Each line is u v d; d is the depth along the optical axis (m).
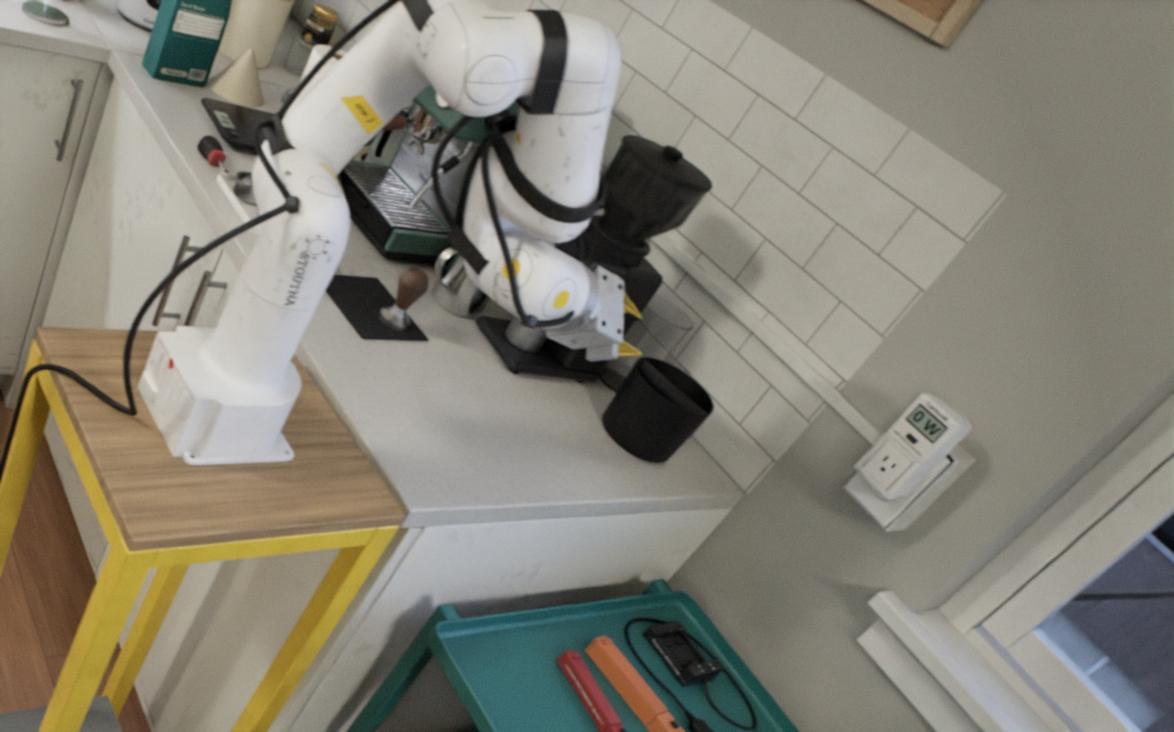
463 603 1.310
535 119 0.853
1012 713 1.134
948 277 1.189
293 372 1.034
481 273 1.001
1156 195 1.000
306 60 2.218
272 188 0.906
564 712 1.168
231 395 0.962
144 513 0.907
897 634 1.211
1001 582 1.195
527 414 1.360
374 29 0.910
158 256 1.695
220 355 0.973
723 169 1.457
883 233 1.257
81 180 2.022
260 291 0.918
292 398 0.997
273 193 0.901
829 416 1.323
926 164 1.209
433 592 1.255
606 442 1.385
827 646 1.324
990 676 1.180
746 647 1.428
